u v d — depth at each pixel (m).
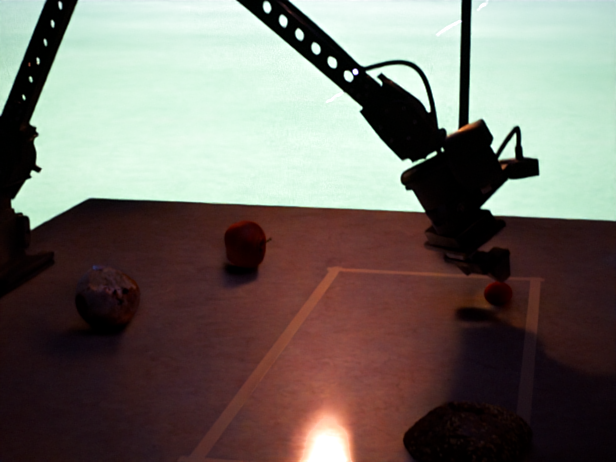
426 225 2.191
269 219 2.231
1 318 1.640
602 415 1.312
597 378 1.425
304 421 1.298
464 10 2.167
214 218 2.237
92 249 2.010
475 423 1.194
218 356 1.499
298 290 1.783
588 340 1.562
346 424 1.290
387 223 2.204
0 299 1.727
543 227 2.180
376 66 1.630
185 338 1.566
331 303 1.720
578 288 1.797
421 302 1.727
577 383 1.409
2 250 1.766
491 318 1.654
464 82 2.192
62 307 1.693
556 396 1.369
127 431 1.267
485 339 1.567
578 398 1.362
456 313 1.676
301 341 1.557
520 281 1.834
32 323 1.621
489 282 1.828
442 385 1.404
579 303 1.722
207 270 1.888
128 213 2.275
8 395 1.362
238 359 1.489
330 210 2.307
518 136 1.684
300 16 1.616
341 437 1.256
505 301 1.708
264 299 1.738
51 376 1.424
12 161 1.728
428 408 1.335
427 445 1.193
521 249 2.024
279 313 1.673
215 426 1.282
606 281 1.834
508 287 1.710
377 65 1.630
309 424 1.290
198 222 2.205
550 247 2.038
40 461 1.189
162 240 2.073
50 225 2.177
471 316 1.663
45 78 1.737
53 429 1.268
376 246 2.040
